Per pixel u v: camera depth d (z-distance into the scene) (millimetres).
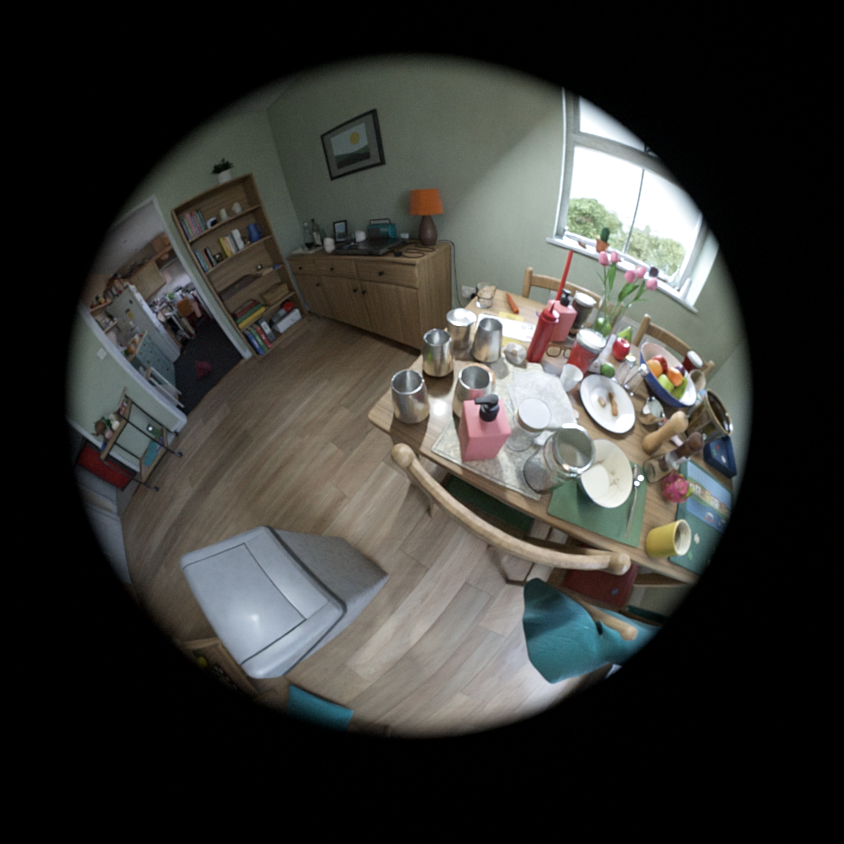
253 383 1838
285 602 305
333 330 2157
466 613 694
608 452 356
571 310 557
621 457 329
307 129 825
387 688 434
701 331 464
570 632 178
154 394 1246
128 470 1151
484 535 276
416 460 369
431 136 694
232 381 1920
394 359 1765
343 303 1750
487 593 744
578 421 468
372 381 1646
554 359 605
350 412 1495
